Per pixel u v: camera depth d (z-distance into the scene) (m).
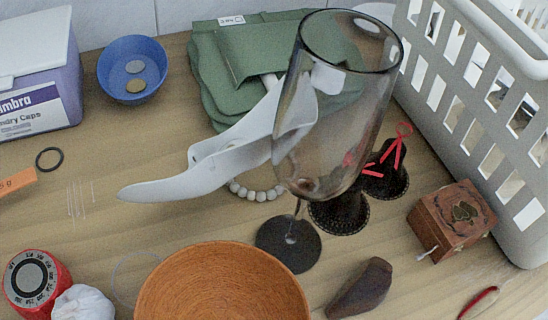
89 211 0.358
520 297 0.343
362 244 0.367
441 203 0.356
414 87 0.433
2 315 0.284
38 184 0.367
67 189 0.369
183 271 0.300
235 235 0.360
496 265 0.363
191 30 0.537
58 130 0.411
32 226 0.339
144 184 0.271
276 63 0.422
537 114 0.280
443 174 0.427
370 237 0.372
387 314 0.328
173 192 0.280
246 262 0.307
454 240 0.333
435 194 0.362
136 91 0.447
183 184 0.273
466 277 0.354
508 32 0.274
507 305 0.337
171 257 0.285
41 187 0.366
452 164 0.409
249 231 0.364
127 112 0.436
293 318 0.286
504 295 0.344
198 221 0.365
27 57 0.342
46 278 0.288
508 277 0.356
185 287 0.303
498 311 0.333
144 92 0.450
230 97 0.416
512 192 0.412
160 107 0.445
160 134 0.421
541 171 0.292
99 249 0.336
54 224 0.344
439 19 0.476
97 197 0.368
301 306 0.279
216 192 0.386
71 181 0.375
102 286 0.316
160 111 0.441
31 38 0.361
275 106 0.380
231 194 0.386
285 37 0.454
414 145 0.448
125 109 0.438
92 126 0.419
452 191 0.366
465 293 0.344
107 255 0.334
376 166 0.395
